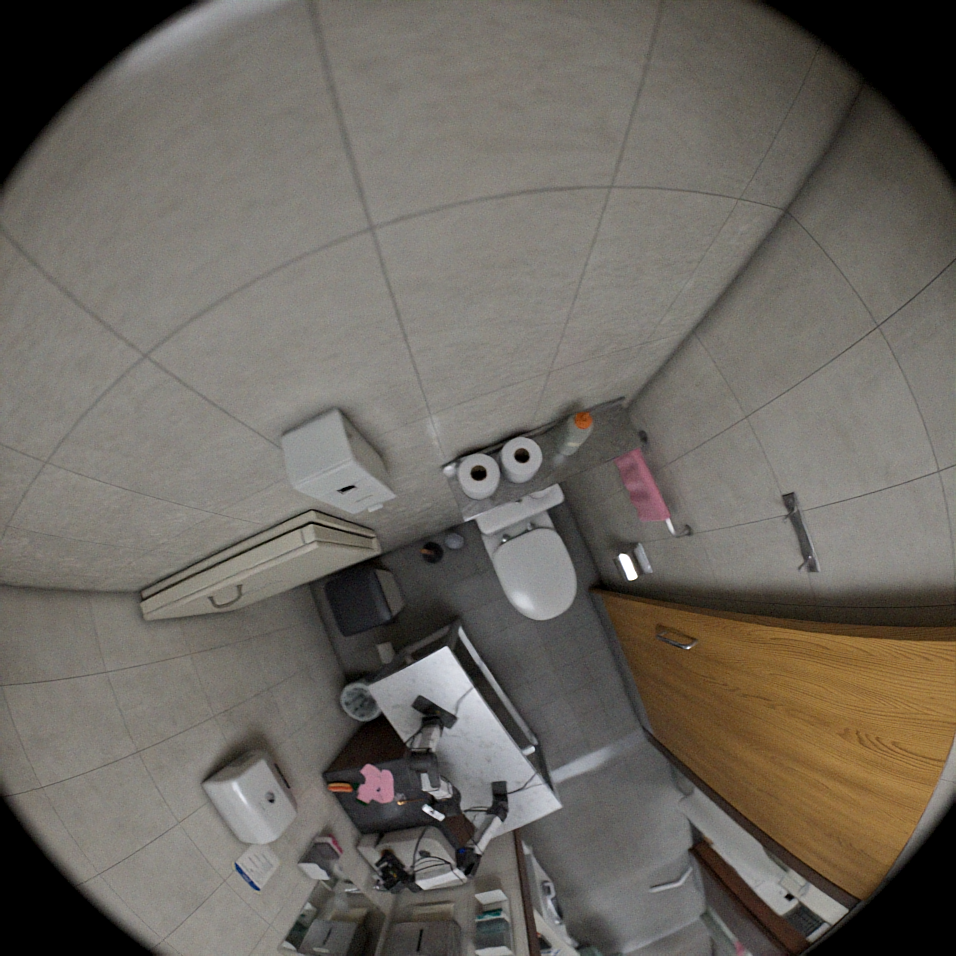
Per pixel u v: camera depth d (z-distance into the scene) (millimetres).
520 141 182
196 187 113
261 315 256
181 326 210
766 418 565
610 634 1903
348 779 1167
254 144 109
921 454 216
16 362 82
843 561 433
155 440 310
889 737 180
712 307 577
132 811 263
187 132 70
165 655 747
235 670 1063
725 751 838
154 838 256
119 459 289
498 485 948
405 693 1251
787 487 562
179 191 106
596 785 1759
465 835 1237
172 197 106
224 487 507
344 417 490
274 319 270
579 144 191
